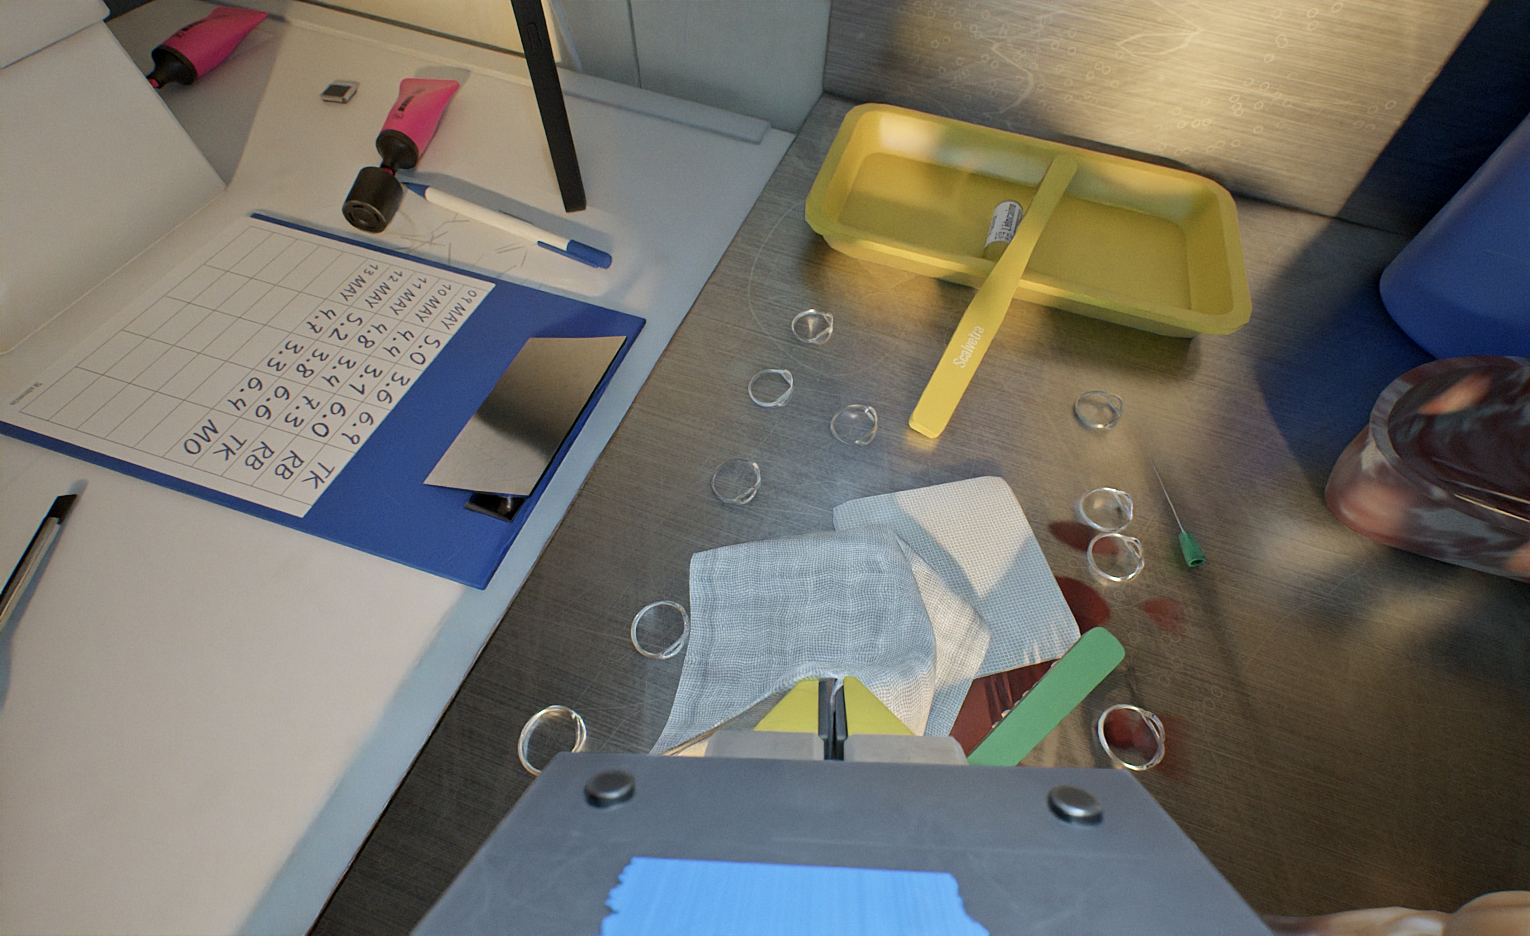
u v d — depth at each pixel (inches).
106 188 12.09
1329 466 10.64
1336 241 14.13
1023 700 7.46
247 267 12.83
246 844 7.76
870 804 3.10
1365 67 12.28
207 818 7.87
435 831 6.97
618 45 17.45
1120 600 9.04
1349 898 7.24
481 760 7.38
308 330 12.06
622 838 2.84
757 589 8.37
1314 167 13.87
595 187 15.22
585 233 14.30
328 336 12.01
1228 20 12.38
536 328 12.49
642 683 7.97
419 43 17.96
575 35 17.62
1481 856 7.57
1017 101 14.72
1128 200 14.02
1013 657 8.33
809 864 2.68
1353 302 13.02
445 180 14.97
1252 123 13.59
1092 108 14.34
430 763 7.33
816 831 2.90
